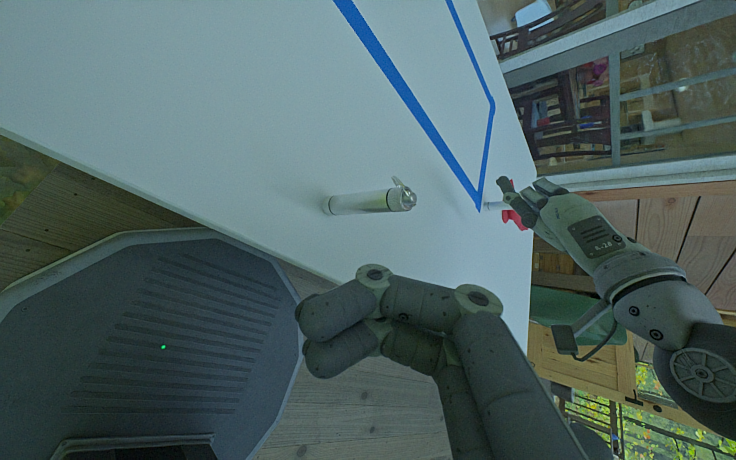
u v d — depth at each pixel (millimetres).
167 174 170
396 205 200
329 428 1137
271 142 224
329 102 274
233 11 206
